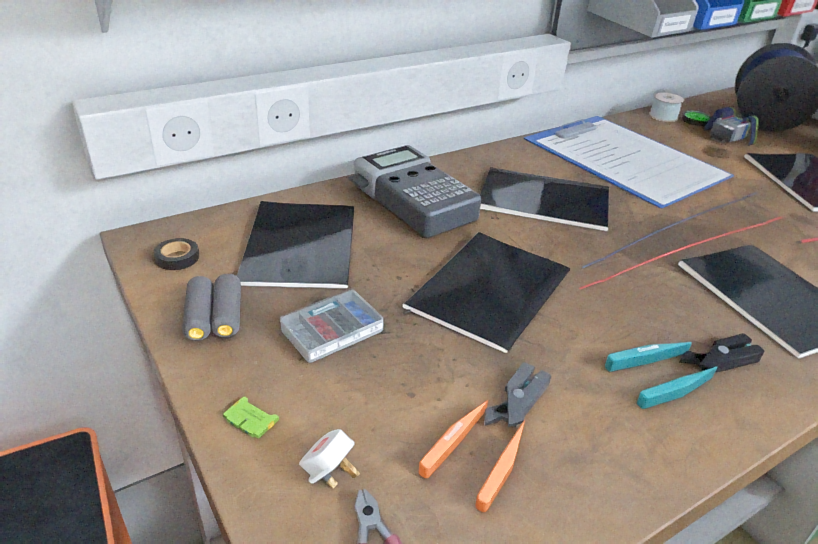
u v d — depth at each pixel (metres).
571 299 0.862
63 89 0.848
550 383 0.732
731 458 0.658
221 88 0.906
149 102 0.851
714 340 0.808
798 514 1.465
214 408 0.677
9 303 0.959
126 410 1.180
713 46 1.544
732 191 1.144
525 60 1.146
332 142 1.113
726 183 1.169
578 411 0.700
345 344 0.759
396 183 1.003
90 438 1.022
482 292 0.852
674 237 1.006
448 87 1.087
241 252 0.913
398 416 0.681
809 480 1.417
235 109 0.907
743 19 1.231
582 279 0.901
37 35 0.801
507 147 1.248
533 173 1.162
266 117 0.938
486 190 1.085
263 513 0.580
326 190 1.072
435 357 0.757
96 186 0.937
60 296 0.996
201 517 1.264
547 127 1.383
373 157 1.058
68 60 0.833
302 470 0.620
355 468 0.625
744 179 1.186
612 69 1.396
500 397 0.711
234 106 0.904
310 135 0.994
